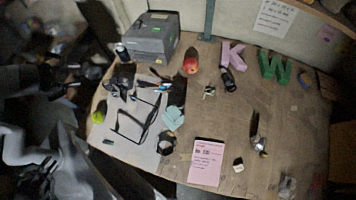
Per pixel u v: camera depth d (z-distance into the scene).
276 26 0.471
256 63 0.560
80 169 0.538
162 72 0.574
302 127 0.421
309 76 0.480
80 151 0.594
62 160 0.551
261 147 0.353
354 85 0.450
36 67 0.212
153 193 0.869
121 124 0.493
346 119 0.330
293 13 0.378
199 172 0.405
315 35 0.399
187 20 0.630
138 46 0.498
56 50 0.643
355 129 0.266
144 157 0.438
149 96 0.531
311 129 0.411
